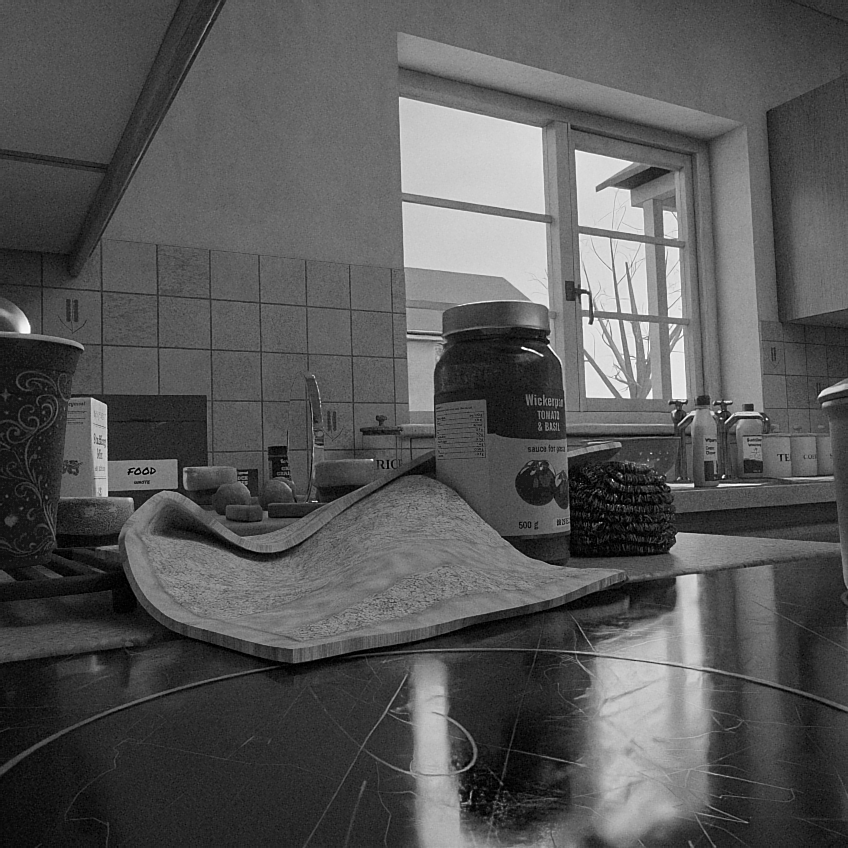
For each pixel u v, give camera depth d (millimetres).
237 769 157
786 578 385
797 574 397
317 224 1921
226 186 1820
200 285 1768
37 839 129
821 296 2571
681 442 2262
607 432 2275
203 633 280
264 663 246
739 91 2695
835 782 142
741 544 557
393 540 367
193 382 1746
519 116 2474
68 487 891
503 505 438
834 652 236
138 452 1264
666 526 515
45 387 391
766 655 235
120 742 176
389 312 1991
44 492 394
